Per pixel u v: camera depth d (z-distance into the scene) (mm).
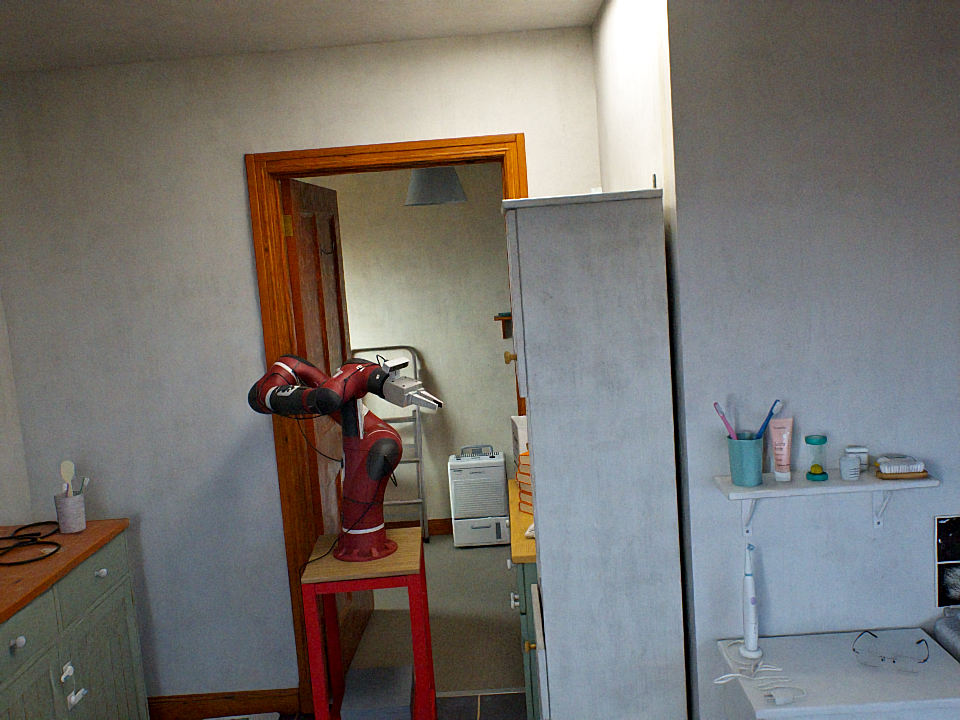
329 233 3955
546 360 1951
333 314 3927
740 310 1900
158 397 3275
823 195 1867
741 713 1838
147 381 3269
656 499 1984
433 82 3118
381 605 4379
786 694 1694
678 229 1881
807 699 1697
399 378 2673
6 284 3235
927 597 1969
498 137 3117
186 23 2677
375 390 2680
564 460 1978
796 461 1937
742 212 1874
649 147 2138
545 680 2042
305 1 2541
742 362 1913
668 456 1972
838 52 1831
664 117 1931
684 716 2046
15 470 3243
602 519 1993
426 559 4981
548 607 2020
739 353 1911
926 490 1939
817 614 1978
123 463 3309
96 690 2802
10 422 3233
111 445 3301
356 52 3111
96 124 3159
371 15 2743
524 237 1919
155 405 3279
